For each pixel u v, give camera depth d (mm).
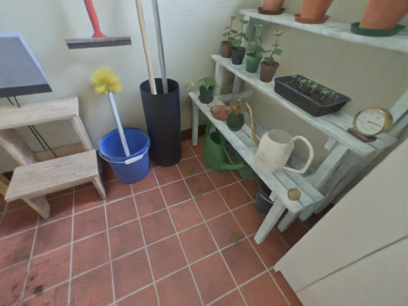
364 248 411
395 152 320
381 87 662
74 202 1019
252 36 1116
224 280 774
